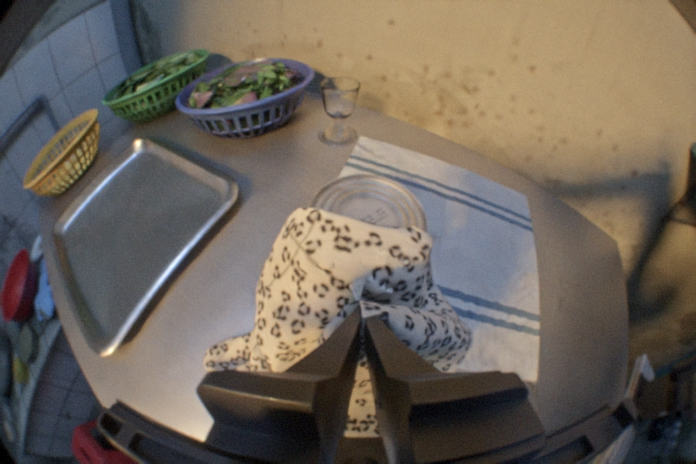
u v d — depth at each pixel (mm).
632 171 237
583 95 229
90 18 307
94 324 160
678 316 250
